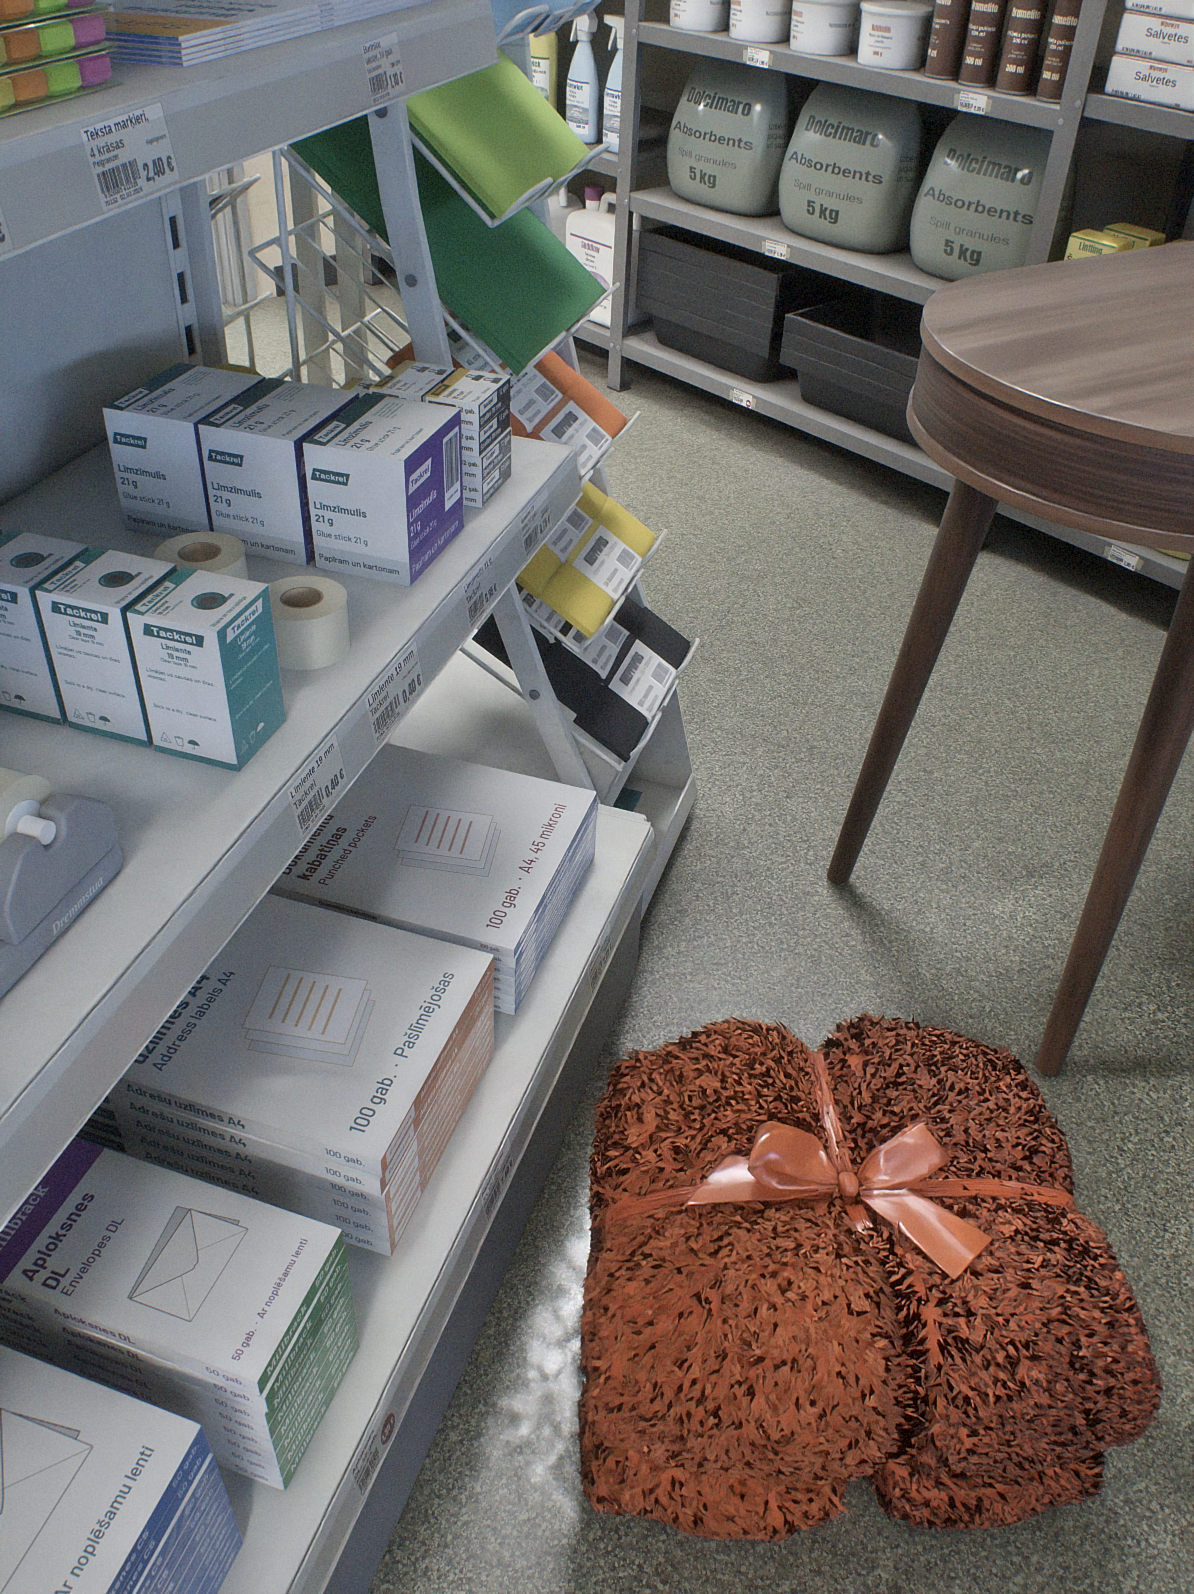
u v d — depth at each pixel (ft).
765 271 8.565
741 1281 3.089
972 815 6.008
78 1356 2.682
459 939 3.726
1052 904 5.546
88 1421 2.325
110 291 3.620
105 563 2.523
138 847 2.353
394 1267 3.184
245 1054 3.191
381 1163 2.976
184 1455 2.288
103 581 2.467
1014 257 7.359
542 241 4.426
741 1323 3.033
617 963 4.685
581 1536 3.464
